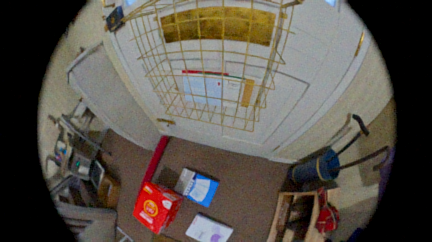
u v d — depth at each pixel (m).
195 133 0.775
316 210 0.234
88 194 0.349
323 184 0.432
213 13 0.145
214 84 0.327
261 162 0.837
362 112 0.133
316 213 0.224
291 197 0.520
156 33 0.203
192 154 0.891
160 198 0.479
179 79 0.374
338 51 0.087
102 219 0.259
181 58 0.284
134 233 0.411
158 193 0.495
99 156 0.806
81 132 0.552
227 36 0.197
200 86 0.344
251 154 0.861
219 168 0.825
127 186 0.683
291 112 0.352
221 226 0.532
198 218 0.568
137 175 0.759
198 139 0.867
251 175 0.783
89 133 0.699
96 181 0.531
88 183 0.507
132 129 0.599
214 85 0.330
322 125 0.328
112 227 0.332
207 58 0.272
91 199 0.336
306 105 0.294
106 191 0.563
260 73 0.280
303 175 0.547
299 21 0.098
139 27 0.171
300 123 0.382
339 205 0.185
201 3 0.125
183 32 0.198
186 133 0.826
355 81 0.097
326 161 0.360
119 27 0.143
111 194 0.505
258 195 0.689
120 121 0.482
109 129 1.043
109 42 0.186
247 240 0.472
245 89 0.325
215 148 0.919
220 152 0.899
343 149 0.232
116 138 0.966
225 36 0.199
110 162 0.790
